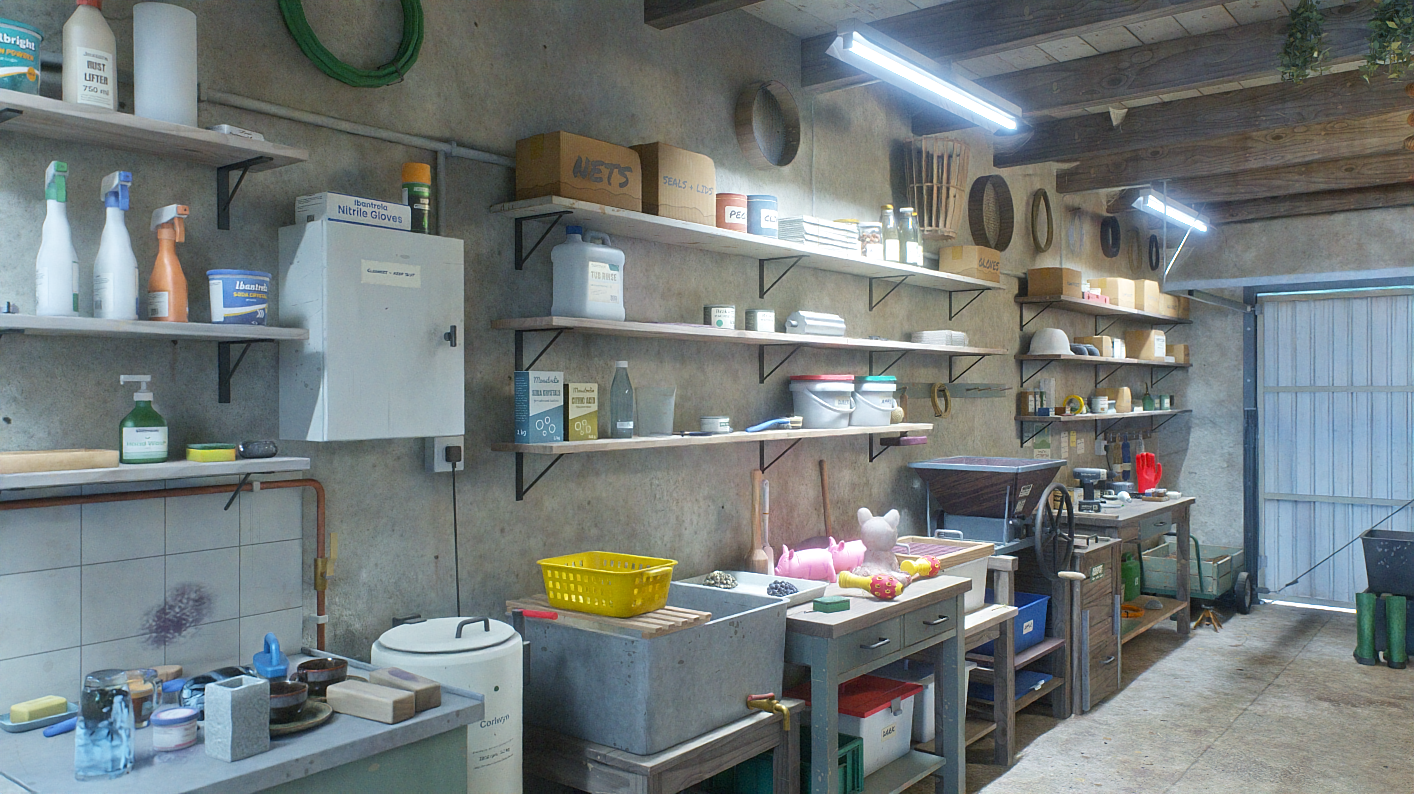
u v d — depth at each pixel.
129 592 2.040
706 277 3.457
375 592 2.474
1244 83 4.505
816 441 3.985
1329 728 4.483
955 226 4.528
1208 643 5.968
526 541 2.842
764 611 2.778
